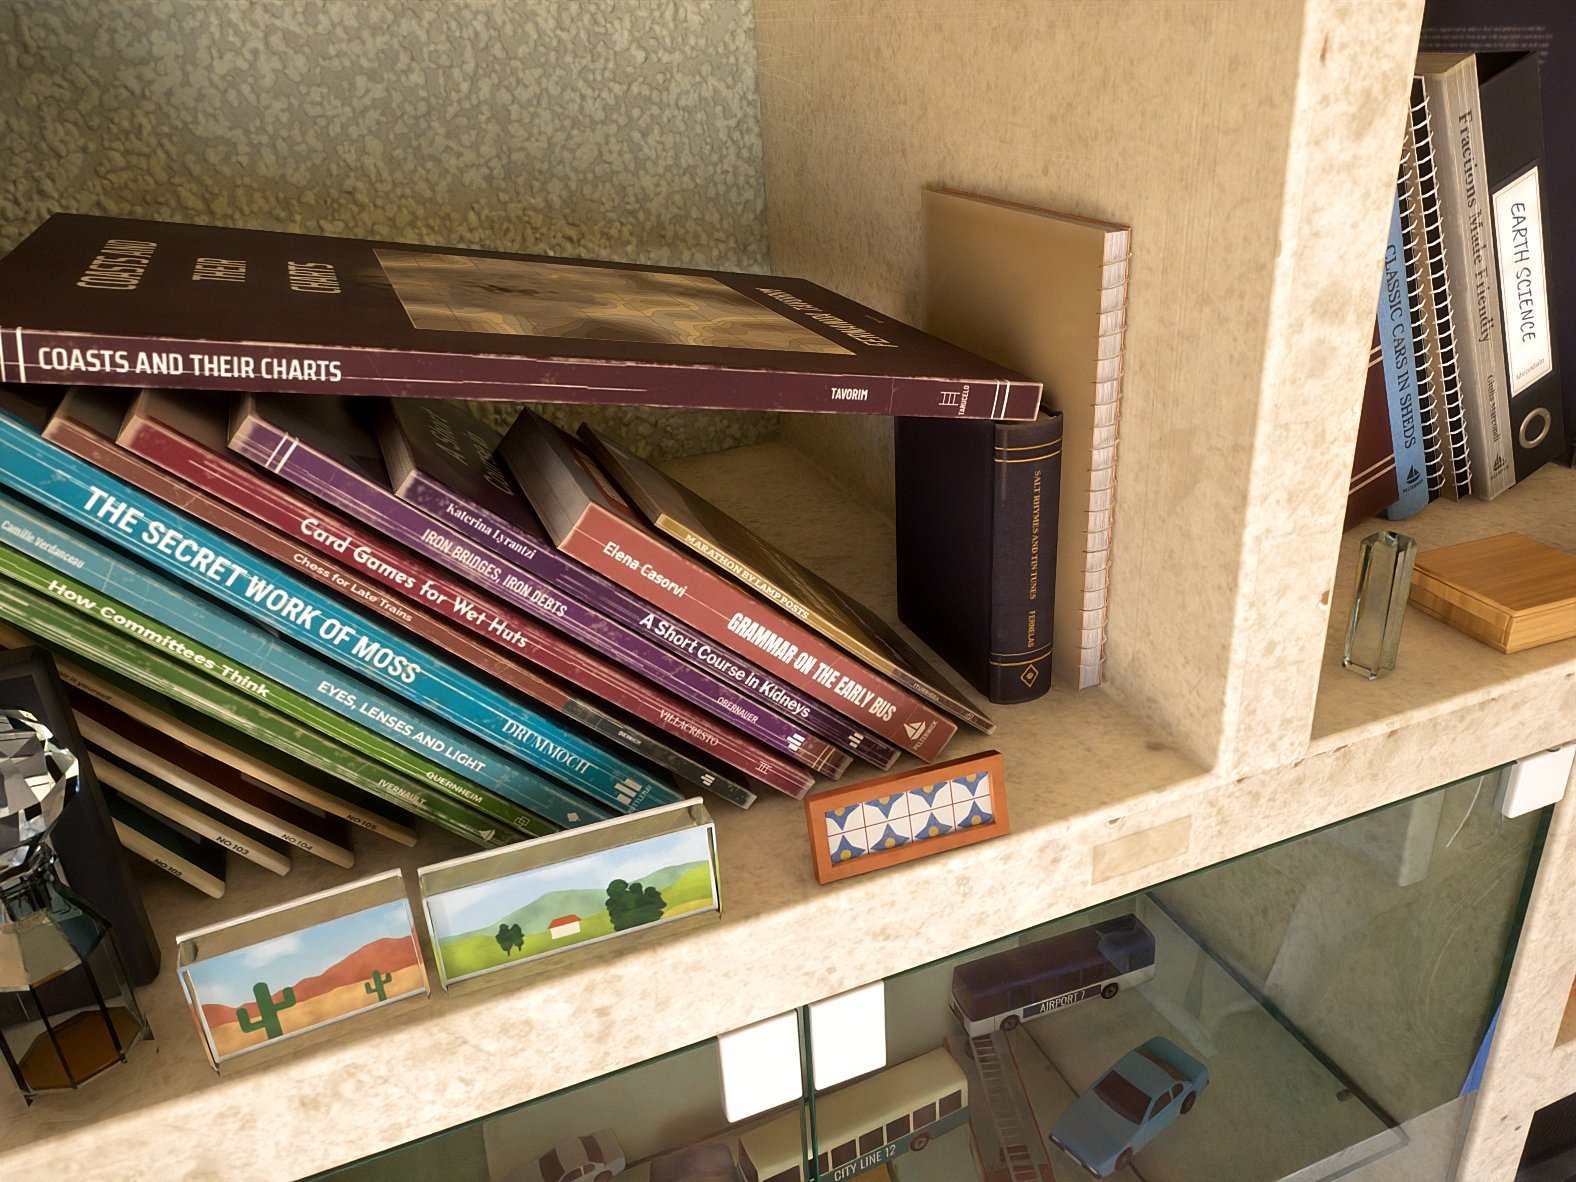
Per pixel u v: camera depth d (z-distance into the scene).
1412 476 0.644
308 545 0.354
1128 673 0.499
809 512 0.715
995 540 0.477
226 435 0.351
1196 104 0.393
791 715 0.439
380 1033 0.359
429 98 0.678
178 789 0.414
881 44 0.584
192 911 0.414
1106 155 0.442
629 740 0.417
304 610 0.360
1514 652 0.526
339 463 0.348
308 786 0.419
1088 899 0.454
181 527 0.338
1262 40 0.362
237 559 0.347
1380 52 0.357
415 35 0.663
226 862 0.438
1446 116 0.558
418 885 0.421
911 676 0.458
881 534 0.680
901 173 0.592
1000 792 0.423
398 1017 0.365
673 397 0.394
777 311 0.526
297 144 0.662
